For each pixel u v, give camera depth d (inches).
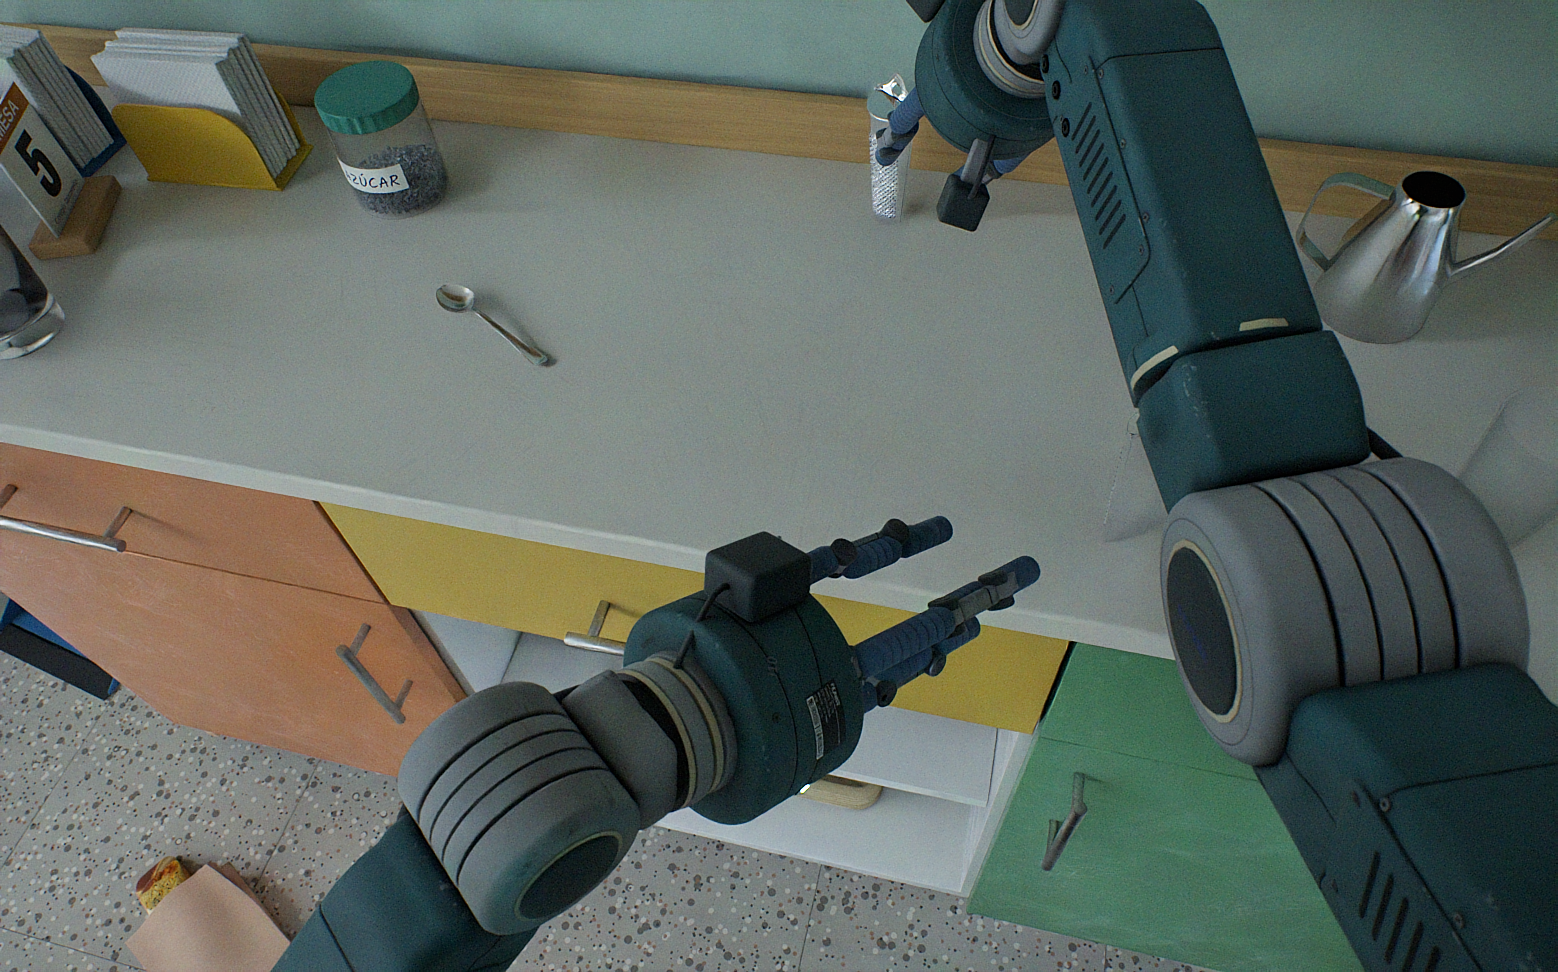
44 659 68.64
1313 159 33.82
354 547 34.94
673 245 36.27
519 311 34.76
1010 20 19.33
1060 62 18.11
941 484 29.66
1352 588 12.49
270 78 41.79
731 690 16.39
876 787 53.96
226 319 35.36
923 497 29.43
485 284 35.64
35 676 68.09
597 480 30.42
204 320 35.40
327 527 34.19
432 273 36.13
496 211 37.92
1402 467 13.61
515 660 49.20
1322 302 32.27
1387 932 11.13
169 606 44.51
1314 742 12.16
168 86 36.82
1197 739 31.42
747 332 33.60
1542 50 30.87
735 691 16.32
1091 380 31.64
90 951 57.62
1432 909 10.09
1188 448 15.11
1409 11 30.91
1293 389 14.44
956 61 21.82
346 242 37.38
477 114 40.76
